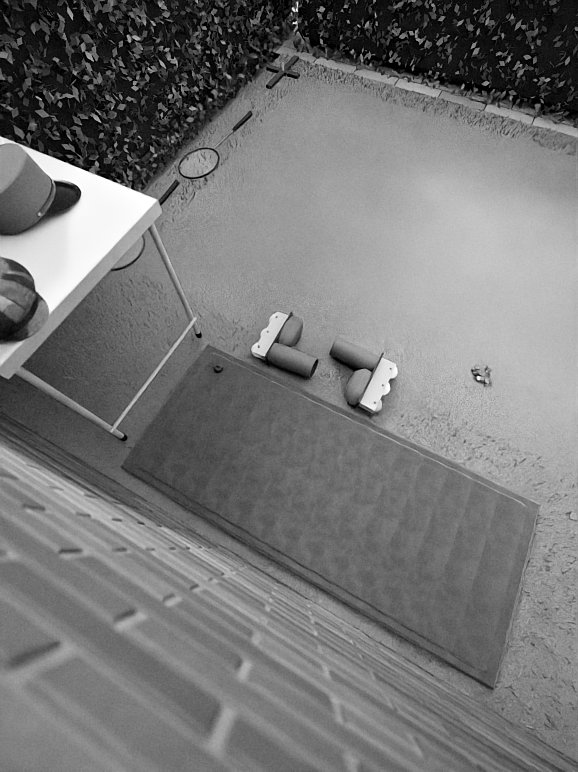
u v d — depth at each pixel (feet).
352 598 3.961
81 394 5.045
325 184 6.681
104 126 5.783
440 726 1.870
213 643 1.229
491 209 6.384
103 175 6.142
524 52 6.787
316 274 5.846
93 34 5.036
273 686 1.172
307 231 6.220
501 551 4.113
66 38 4.640
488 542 4.157
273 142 7.176
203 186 6.693
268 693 1.102
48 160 3.550
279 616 2.256
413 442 4.655
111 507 2.623
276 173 6.814
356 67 8.128
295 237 6.168
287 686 1.267
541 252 5.981
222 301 5.652
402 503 4.337
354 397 4.723
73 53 4.942
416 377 5.097
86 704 0.630
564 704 3.637
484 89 7.629
